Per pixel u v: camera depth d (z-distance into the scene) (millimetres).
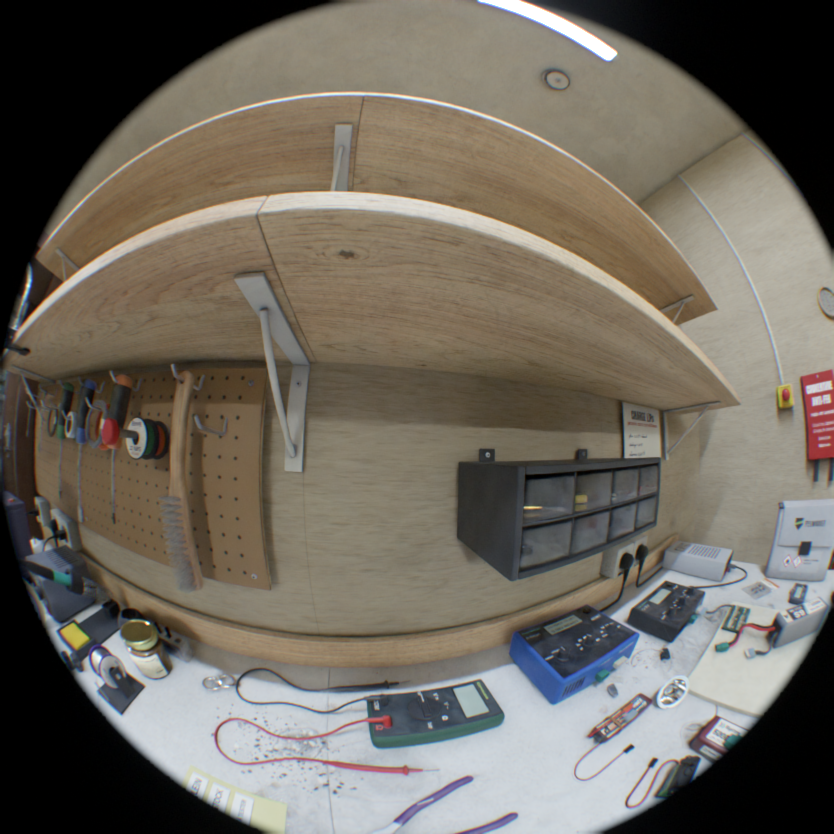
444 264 134
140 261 59
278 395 213
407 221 99
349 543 304
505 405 384
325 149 186
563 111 336
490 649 312
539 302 167
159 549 187
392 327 219
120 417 153
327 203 85
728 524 450
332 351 270
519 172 236
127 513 170
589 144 464
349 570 299
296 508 290
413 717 151
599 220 290
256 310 158
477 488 280
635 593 377
